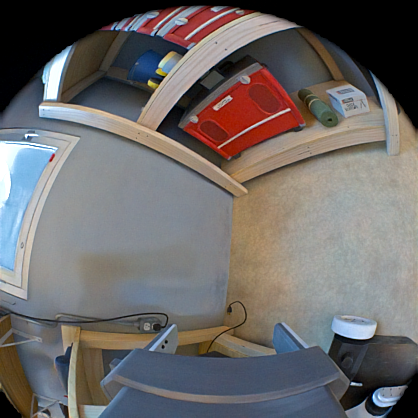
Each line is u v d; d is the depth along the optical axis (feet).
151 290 2.196
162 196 2.438
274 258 2.536
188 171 2.837
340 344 0.926
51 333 1.105
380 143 0.771
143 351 0.194
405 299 0.557
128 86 1.827
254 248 2.921
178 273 2.528
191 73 0.907
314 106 1.141
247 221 3.190
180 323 2.449
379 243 1.100
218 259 3.151
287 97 1.124
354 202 1.468
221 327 2.904
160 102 1.348
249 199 3.253
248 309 2.714
